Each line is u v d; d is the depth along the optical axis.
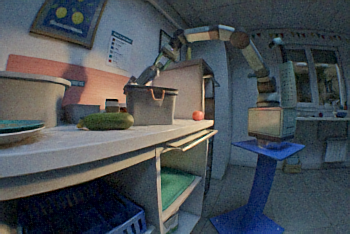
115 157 0.220
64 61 0.475
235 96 1.946
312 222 0.369
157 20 1.145
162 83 1.007
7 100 0.122
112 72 0.771
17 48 0.223
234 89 1.953
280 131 0.477
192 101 0.866
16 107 0.148
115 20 0.718
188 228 0.635
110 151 0.185
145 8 0.966
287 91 0.573
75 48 0.517
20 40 0.225
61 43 0.435
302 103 1.381
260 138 0.608
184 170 0.831
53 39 0.388
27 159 0.072
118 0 0.691
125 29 0.815
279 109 0.487
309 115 1.101
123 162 0.236
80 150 0.140
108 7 0.637
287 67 0.551
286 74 0.566
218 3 1.246
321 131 1.123
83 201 0.395
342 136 0.854
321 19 0.738
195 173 0.786
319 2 0.508
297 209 0.597
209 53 1.580
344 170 0.679
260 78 0.595
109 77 0.748
